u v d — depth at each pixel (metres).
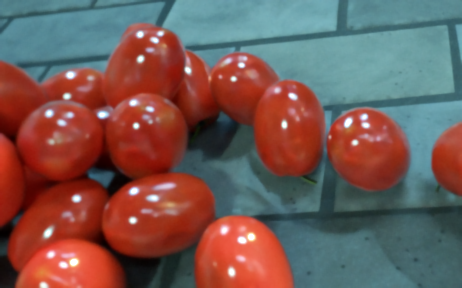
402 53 0.488
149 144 0.338
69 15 0.645
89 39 0.596
